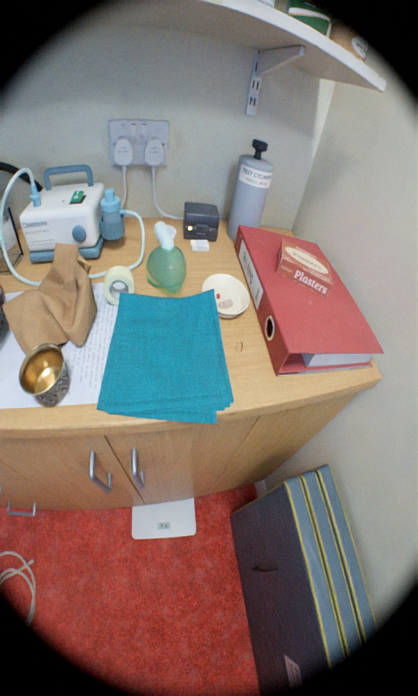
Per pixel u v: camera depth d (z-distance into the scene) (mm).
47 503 624
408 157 282
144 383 293
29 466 364
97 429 260
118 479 488
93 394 275
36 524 757
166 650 606
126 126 405
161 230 402
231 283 430
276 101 440
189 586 758
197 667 583
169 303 378
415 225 295
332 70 293
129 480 507
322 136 495
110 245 469
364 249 421
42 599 604
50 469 387
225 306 393
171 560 806
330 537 411
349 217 452
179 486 642
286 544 459
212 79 395
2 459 327
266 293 367
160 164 476
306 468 657
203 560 824
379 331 398
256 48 341
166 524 867
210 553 843
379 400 399
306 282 397
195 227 503
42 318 282
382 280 382
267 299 363
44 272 392
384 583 327
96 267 420
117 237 434
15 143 367
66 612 605
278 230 646
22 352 286
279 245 483
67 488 500
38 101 334
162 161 455
